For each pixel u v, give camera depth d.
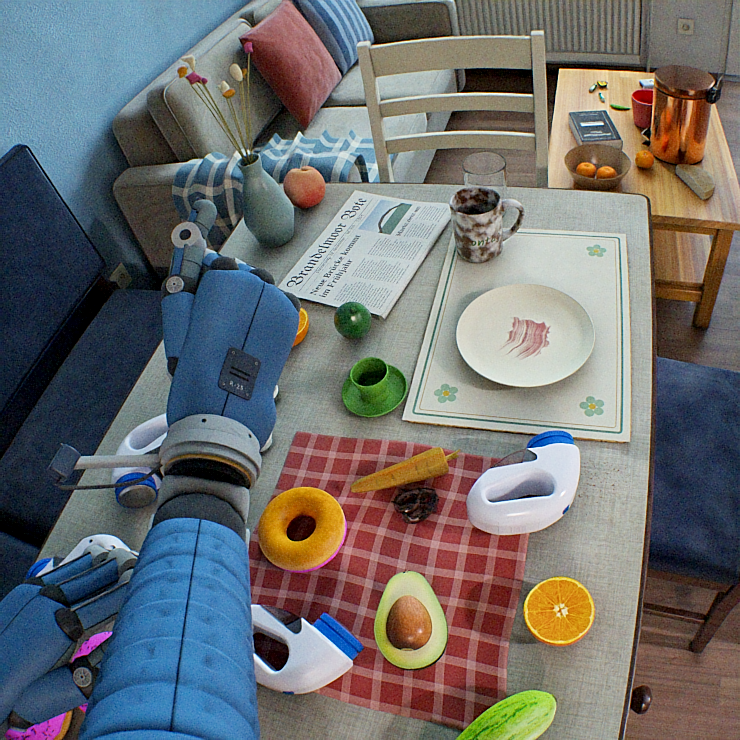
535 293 0.858
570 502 0.630
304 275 1.002
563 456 0.638
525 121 2.608
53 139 1.546
